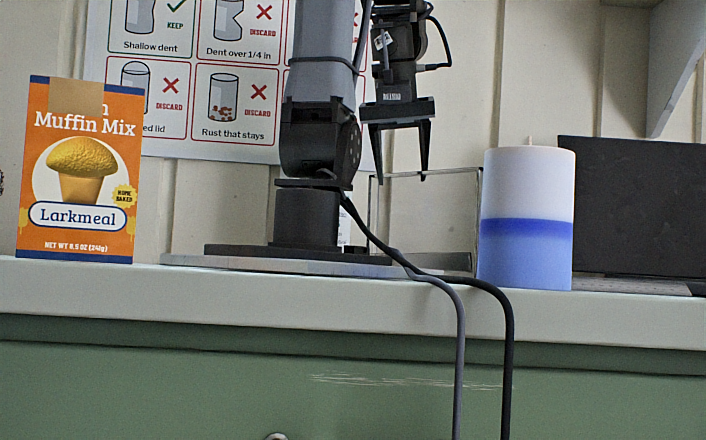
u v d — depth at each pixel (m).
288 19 1.245
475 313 0.505
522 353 0.551
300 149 0.698
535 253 0.579
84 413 0.508
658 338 0.513
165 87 1.226
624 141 1.140
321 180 0.685
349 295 0.500
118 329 0.531
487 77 1.287
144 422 0.511
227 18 1.238
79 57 1.227
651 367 0.557
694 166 1.129
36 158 0.566
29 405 0.506
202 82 1.230
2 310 0.484
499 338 0.506
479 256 0.613
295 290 0.497
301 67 0.707
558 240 0.584
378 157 0.994
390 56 0.972
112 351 0.512
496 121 1.282
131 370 0.512
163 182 1.241
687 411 0.538
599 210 1.097
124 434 0.510
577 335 0.509
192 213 1.228
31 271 0.486
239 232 1.232
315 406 0.519
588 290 0.745
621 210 1.098
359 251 0.742
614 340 0.511
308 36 0.709
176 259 0.675
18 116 1.215
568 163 0.593
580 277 0.757
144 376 0.512
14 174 1.211
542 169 0.583
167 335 0.533
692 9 1.154
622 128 1.286
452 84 1.268
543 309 0.508
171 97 1.226
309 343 0.540
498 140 1.270
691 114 1.310
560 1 1.288
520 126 1.273
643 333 0.512
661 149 1.137
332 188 0.701
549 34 1.284
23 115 1.216
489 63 1.289
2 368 0.506
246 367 0.517
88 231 0.575
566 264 0.590
